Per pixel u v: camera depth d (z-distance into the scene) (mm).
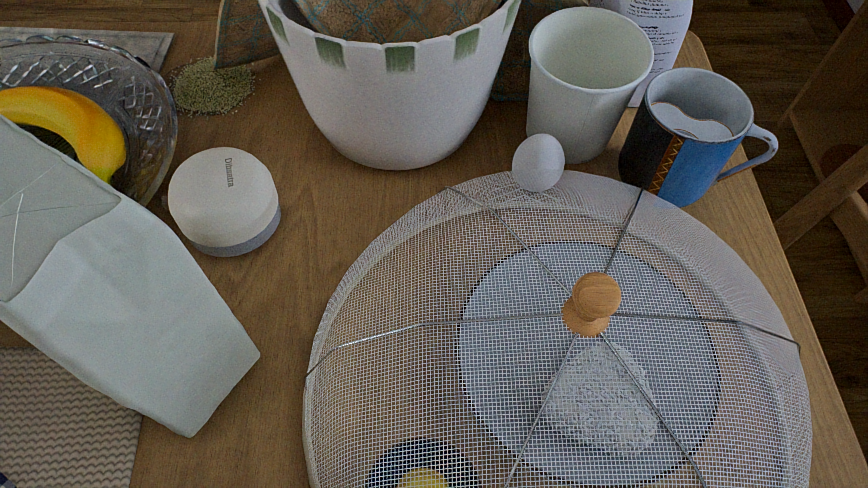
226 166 444
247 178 443
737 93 454
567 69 537
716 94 470
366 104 423
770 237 492
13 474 379
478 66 421
